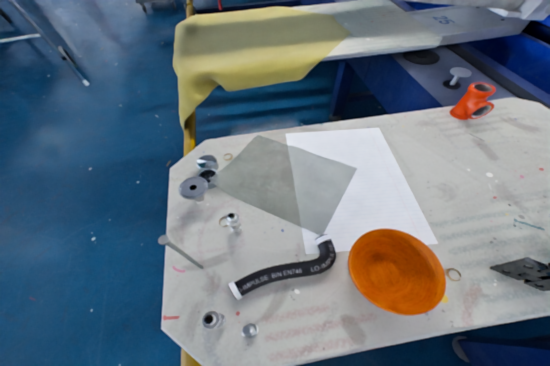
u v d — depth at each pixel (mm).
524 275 339
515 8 615
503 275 359
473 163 485
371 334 319
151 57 2500
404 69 852
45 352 1018
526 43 935
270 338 319
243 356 309
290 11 973
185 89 751
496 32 910
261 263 379
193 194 407
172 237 409
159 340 1024
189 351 315
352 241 395
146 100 2051
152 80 2236
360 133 545
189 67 737
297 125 1803
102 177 1562
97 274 1195
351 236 401
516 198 435
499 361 793
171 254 391
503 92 752
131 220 1369
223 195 456
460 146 513
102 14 3224
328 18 928
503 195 439
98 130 1839
